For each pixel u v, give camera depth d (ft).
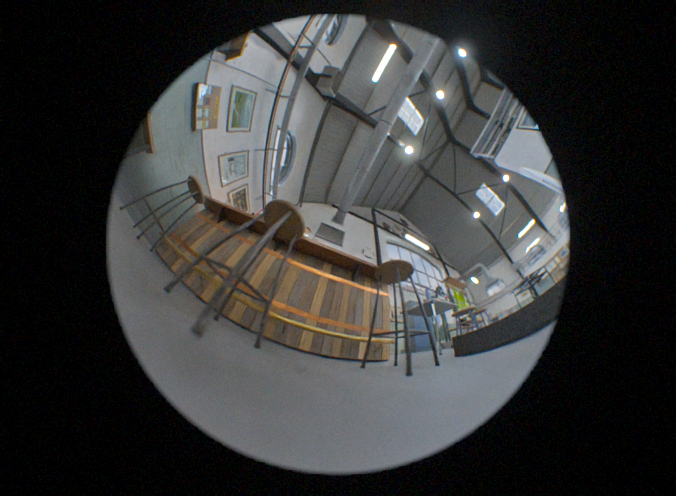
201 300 1.820
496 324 0.828
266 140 5.037
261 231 3.822
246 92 2.019
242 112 2.737
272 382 0.383
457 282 7.751
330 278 3.847
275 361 0.816
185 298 0.892
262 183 7.155
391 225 26.674
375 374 1.022
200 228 2.877
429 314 5.322
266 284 2.923
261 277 2.990
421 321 9.835
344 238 16.815
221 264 0.923
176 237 2.123
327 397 0.374
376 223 22.695
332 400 0.345
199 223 2.951
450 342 3.875
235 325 1.790
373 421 0.165
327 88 4.337
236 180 5.167
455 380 0.343
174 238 2.056
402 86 4.974
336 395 0.414
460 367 0.582
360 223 21.438
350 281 4.059
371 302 3.747
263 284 2.885
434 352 1.213
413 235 28.150
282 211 2.095
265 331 2.134
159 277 0.550
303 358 1.458
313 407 0.251
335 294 3.527
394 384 0.608
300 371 0.766
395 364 1.660
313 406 0.260
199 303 1.355
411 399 0.297
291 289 3.137
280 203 1.979
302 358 1.435
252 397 0.184
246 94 2.108
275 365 0.701
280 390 0.328
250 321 2.124
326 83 4.014
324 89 4.546
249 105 2.732
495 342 0.665
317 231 15.511
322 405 0.281
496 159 2.204
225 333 0.863
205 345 0.348
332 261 4.188
